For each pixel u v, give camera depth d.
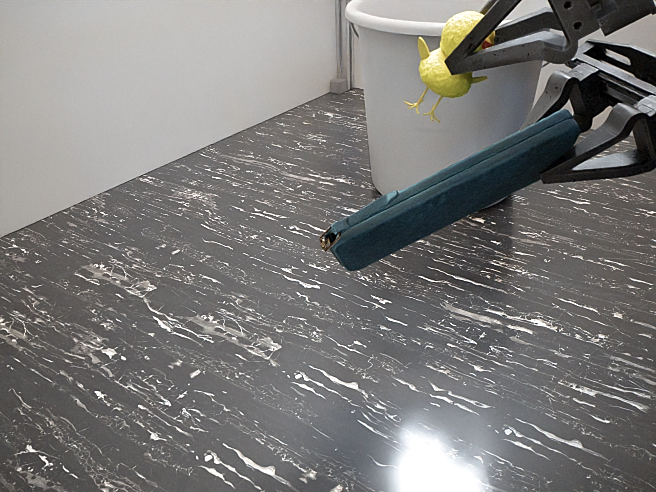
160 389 0.647
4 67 0.870
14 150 0.913
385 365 0.667
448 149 0.883
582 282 0.786
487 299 0.762
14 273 0.846
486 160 0.437
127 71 1.029
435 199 0.441
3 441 0.593
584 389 0.627
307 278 0.813
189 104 1.154
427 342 0.697
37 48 0.900
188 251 0.881
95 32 0.965
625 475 0.538
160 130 1.116
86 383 0.658
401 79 0.854
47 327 0.742
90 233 0.935
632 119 0.437
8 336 0.730
